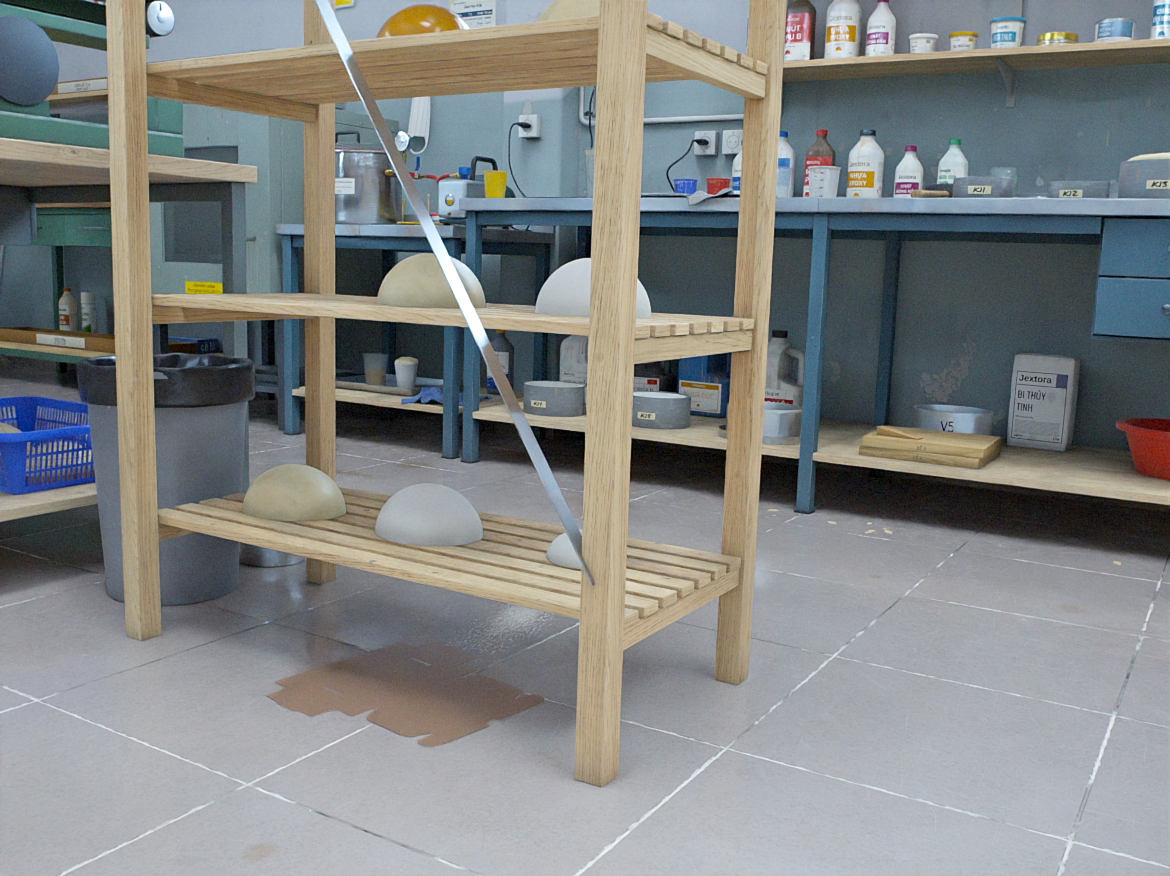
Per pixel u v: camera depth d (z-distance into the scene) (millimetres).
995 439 2814
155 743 1391
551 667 1705
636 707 1561
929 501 3049
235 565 2030
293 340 3763
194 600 1950
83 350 4777
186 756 1358
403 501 1654
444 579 1463
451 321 1406
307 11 1941
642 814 1255
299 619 1888
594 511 1274
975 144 3160
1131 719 1570
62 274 5408
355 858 1141
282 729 1447
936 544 2563
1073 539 2655
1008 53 2852
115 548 1921
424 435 3897
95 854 1127
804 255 3466
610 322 1233
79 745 1375
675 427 3143
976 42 3029
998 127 3122
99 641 1745
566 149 3775
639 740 1452
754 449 1606
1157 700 1642
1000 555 2479
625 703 1574
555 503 1297
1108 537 2687
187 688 1571
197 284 3939
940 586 2217
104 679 1591
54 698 1516
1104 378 3055
